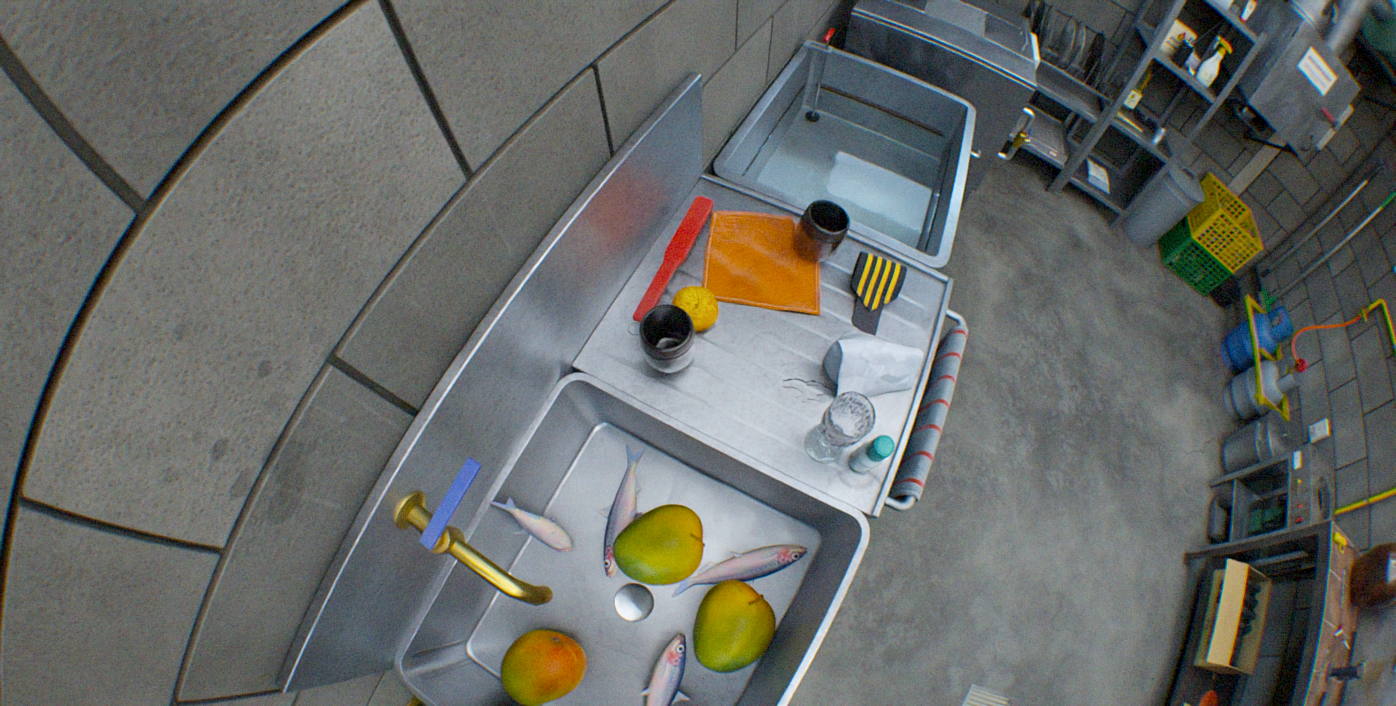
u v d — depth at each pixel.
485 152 0.391
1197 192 1.339
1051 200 1.898
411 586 0.526
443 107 0.321
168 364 0.187
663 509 0.758
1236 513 1.032
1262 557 0.925
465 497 0.581
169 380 0.190
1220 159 1.271
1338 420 0.666
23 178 0.061
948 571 1.286
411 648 0.552
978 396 1.517
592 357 0.723
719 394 0.691
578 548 0.814
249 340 0.246
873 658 1.197
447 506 0.435
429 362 0.448
